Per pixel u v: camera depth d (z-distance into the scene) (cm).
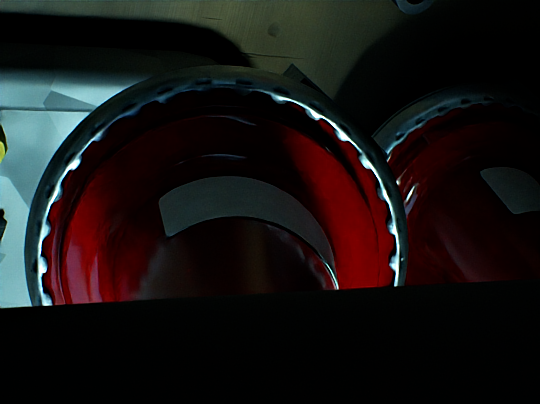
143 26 33.8
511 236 31.9
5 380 6.1
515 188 33.2
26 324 6.6
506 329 6.3
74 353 6.3
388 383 6.0
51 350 6.3
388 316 6.5
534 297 6.6
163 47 34.3
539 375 6.0
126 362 6.2
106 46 33.7
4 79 30.9
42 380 6.1
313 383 6.0
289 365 6.1
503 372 6.0
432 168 34.1
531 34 38.0
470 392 5.9
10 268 35.5
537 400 5.9
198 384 6.0
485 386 5.9
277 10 34.9
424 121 33.9
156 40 34.1
